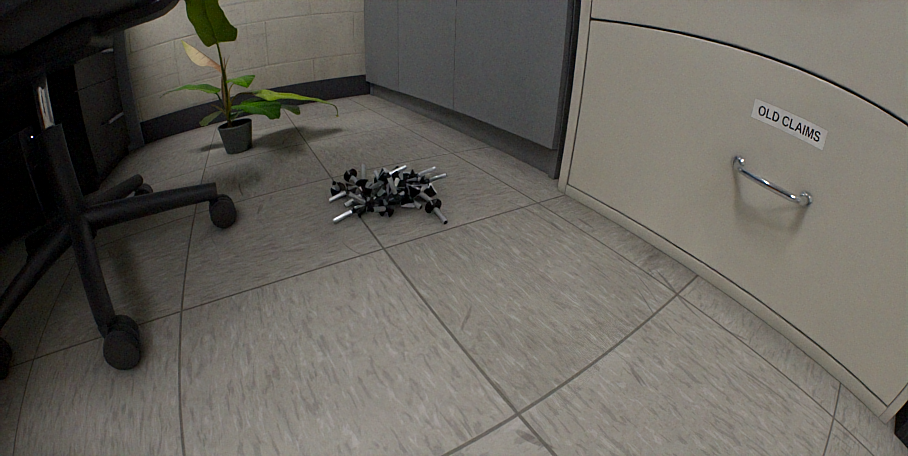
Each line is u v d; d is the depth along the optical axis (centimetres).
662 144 46.7
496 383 32.4
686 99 40.8
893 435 14.1
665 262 49.5
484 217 59.4
